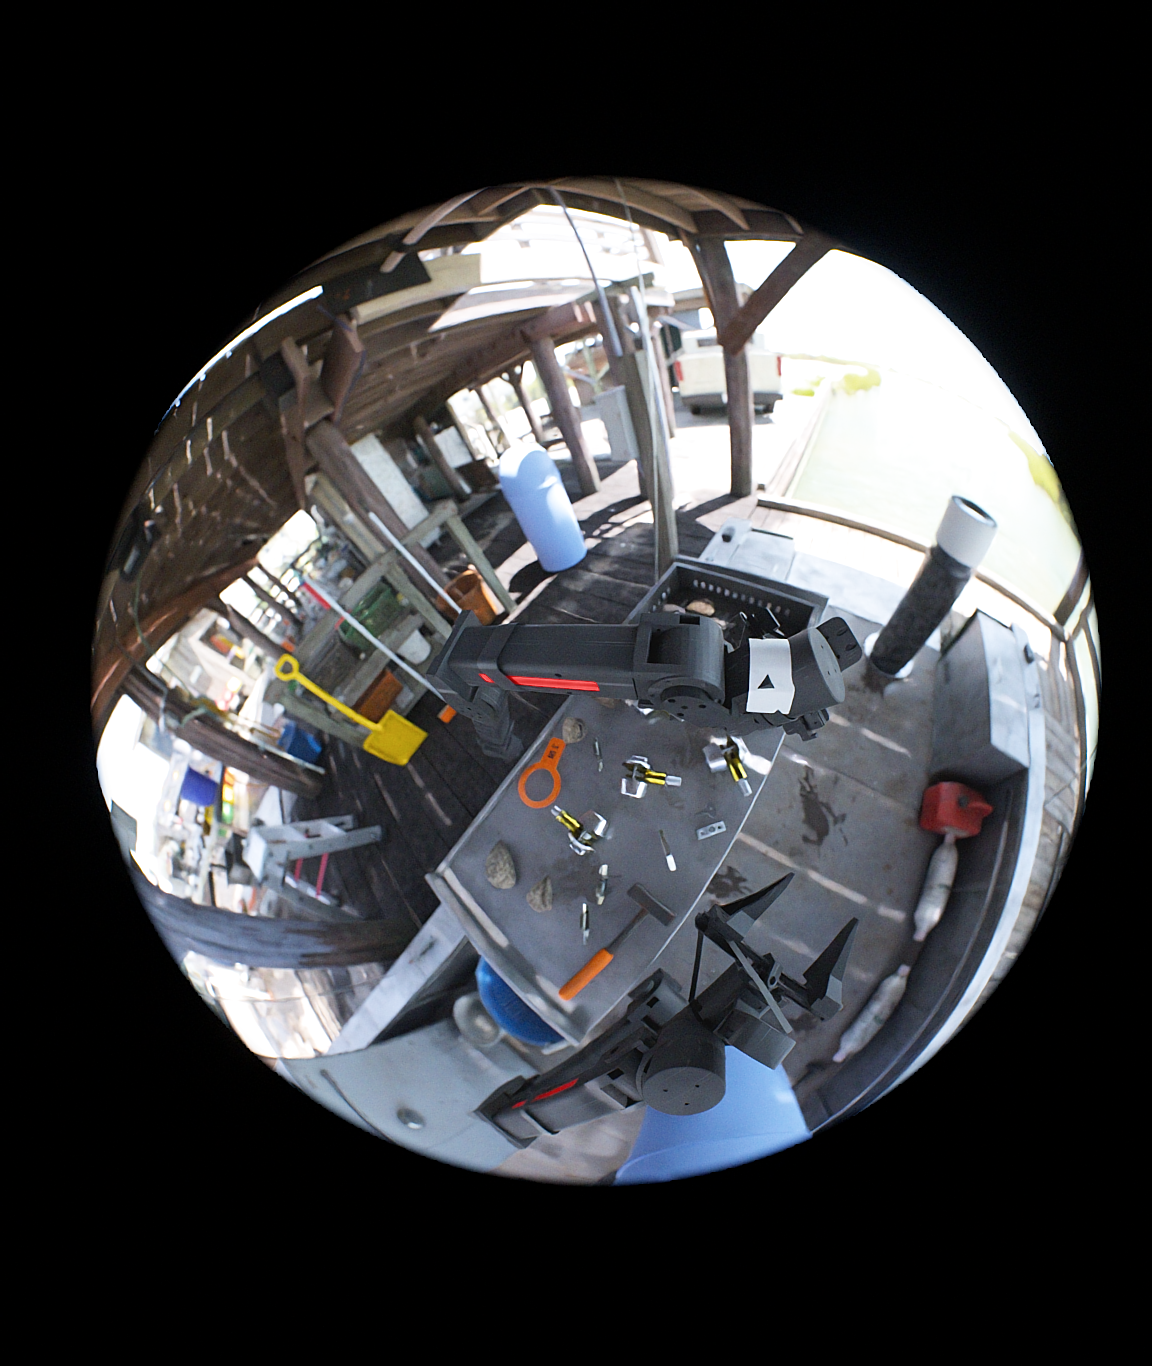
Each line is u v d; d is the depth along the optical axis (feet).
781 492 8.016
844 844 2.904
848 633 0.672
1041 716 1.183
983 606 3.421
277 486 6.374
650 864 1.505
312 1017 2.454
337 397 2.772
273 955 1.362
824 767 3.545
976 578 3.770
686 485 9.149
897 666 3.611
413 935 3.555
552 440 15.139
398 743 5.728
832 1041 1.355
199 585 5.494
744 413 5.641
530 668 0.773
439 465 14.393
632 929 1.280
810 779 3.538
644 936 1.287
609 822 1.708
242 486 3.605
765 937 2.648
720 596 2.351
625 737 1.991
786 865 3.064
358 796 5.841
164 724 2.133
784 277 1.791
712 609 2.256
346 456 4.199
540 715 5.560
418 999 2.248
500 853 1.687
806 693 0.570
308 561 21.363
